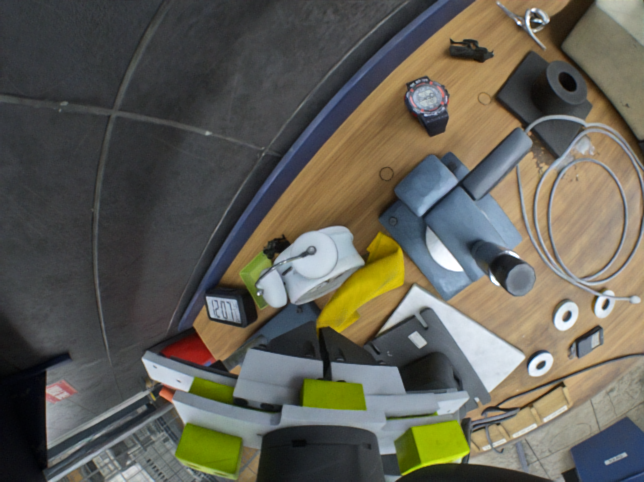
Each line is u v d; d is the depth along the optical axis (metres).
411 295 0.286
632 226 0.124
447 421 0.084
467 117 0.226
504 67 0.182
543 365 0.209
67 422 0.354
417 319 0.282
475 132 0.226
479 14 0.169
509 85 0.179
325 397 0.081
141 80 0.099
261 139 0.252
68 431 0.412
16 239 0.074
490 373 0.246
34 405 0.110
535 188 0.202
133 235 0.210
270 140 0.265
